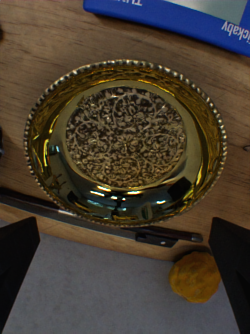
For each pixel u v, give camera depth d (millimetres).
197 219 233
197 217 231
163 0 99
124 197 211
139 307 228
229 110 159
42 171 178
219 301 256
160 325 214
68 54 145
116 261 273
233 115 161
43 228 263
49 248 258
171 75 120
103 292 233
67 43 140
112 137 180
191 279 216
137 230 233
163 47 138
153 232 235
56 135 178
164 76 133
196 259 241
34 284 215
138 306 229
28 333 171
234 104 156
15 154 198
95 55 144
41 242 261
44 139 171
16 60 148
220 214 227
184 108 157
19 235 59
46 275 229
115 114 168
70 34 137
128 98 160
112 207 208
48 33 137
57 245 265
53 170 188
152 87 152
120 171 199
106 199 210
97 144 184
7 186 224
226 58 137
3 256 50
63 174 195
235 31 104
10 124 180
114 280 249
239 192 207
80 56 145
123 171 199
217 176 159
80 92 156
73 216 227
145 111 165
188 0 98
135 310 224
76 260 257
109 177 204
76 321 196
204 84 150
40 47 142
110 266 264
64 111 166
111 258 274
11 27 134
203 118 150
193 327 219
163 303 239
